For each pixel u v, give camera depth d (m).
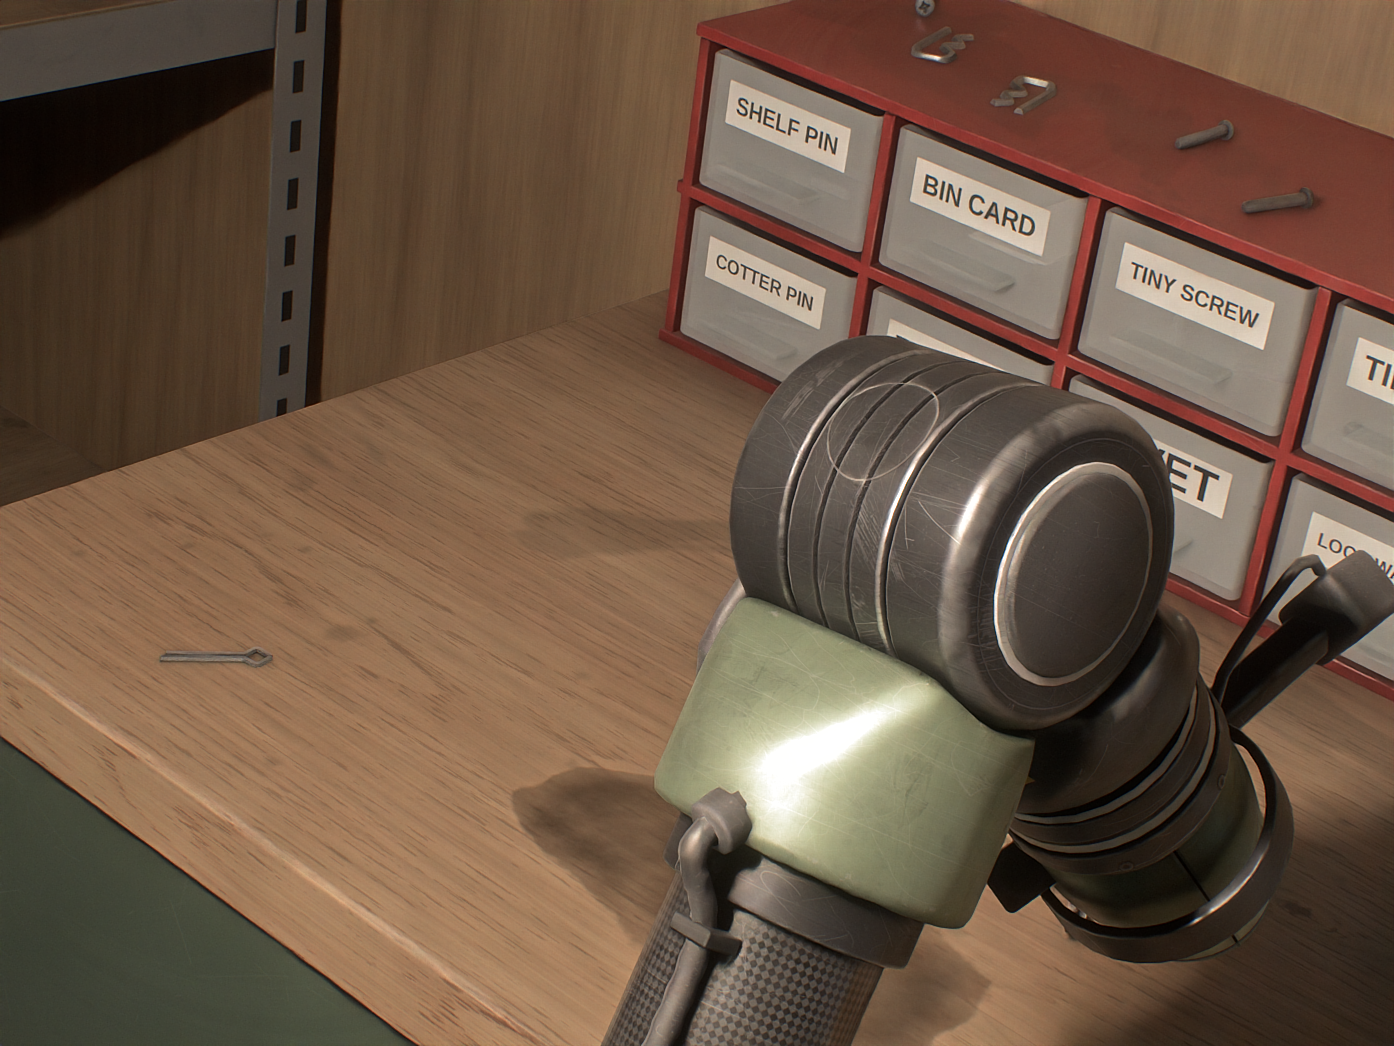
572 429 1.166
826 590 0.564
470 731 0.944
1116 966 0.870
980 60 1.191
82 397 1.999
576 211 1.588
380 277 1.728
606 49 1.535
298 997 0.905
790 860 0.543
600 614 1.028
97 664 0.953
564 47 1.557
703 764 0.556
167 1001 0.963
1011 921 0.884
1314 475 1.039
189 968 0.947
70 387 2.006
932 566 0.537
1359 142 1.153
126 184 1.886
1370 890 0.927
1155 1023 0.846
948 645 0.540
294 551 1.042
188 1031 0.959
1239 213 1.057
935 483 0.541
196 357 1.888
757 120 1.181
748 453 0.579
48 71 1.479
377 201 1.709
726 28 1.187
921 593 0.540
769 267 1.200
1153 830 0.619
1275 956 0.886
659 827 0.905
